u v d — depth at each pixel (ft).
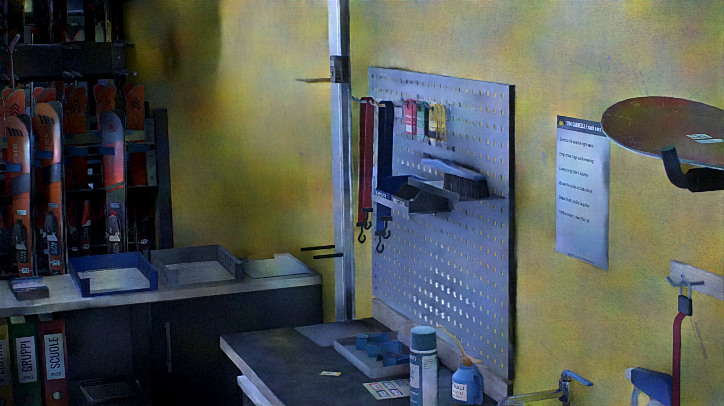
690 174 5.009
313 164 13.565
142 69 23.568
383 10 11.168
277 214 15.141
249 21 15.697
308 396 9.590
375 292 11.825
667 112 6.087
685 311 6.719
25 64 20.564
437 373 10.114
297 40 13.774
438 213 10.202
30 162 16.918
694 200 6.838
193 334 12.928
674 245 7.059
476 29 9.341
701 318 6.861
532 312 8.825
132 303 12.636
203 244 19.456
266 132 15.331
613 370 7.813
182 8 19.587
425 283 10.594
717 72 6.547
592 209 7.899
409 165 10.733
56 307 12.354
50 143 17.046
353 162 12.285
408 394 9.581
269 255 14.213
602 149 7.723
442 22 9.936
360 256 12.306
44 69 20.691
